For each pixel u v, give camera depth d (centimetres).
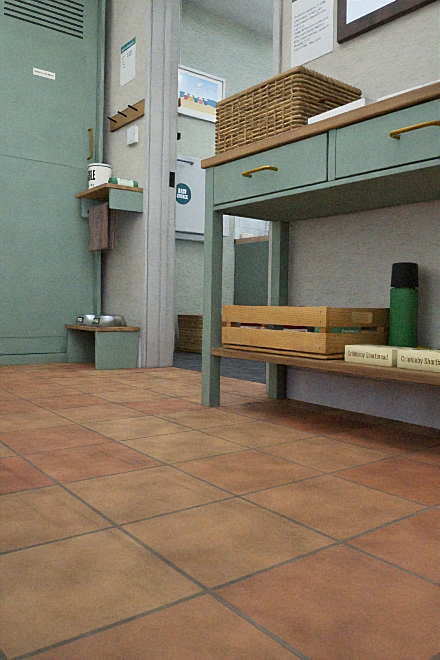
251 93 164.8
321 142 139.3
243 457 120.4
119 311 307.9
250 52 430.4
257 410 175.2
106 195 292.8
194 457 119.7
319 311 144.6
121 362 279.8
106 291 320.7
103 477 104.5
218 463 115.5
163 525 82.3
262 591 63.6
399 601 61.7
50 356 297.8
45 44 292.2
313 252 192.1
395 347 136.8
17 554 71.4
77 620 56.7
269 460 118.4
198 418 161.0
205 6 397.4
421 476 108.6
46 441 130.5
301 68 149.8
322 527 82.6
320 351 144.5
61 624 55.9
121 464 113.3
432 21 154.6
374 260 171.8
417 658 51.4
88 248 312.9
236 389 218.3
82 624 56.1
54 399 187.3
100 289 313.9
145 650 52.0
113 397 194.0
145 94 280.3
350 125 132.1
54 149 298.0
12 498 92.0
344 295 181.4
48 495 93.9
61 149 300.4
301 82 150.6
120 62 305.4
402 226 163.6
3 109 280.7
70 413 164.3
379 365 133.6
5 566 68.0
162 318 287.2
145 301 282.9
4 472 105.9
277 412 172.5
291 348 152.9
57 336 303.7
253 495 96.3
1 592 61.8
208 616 58.1
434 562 71.4
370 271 173.0
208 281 178.4
